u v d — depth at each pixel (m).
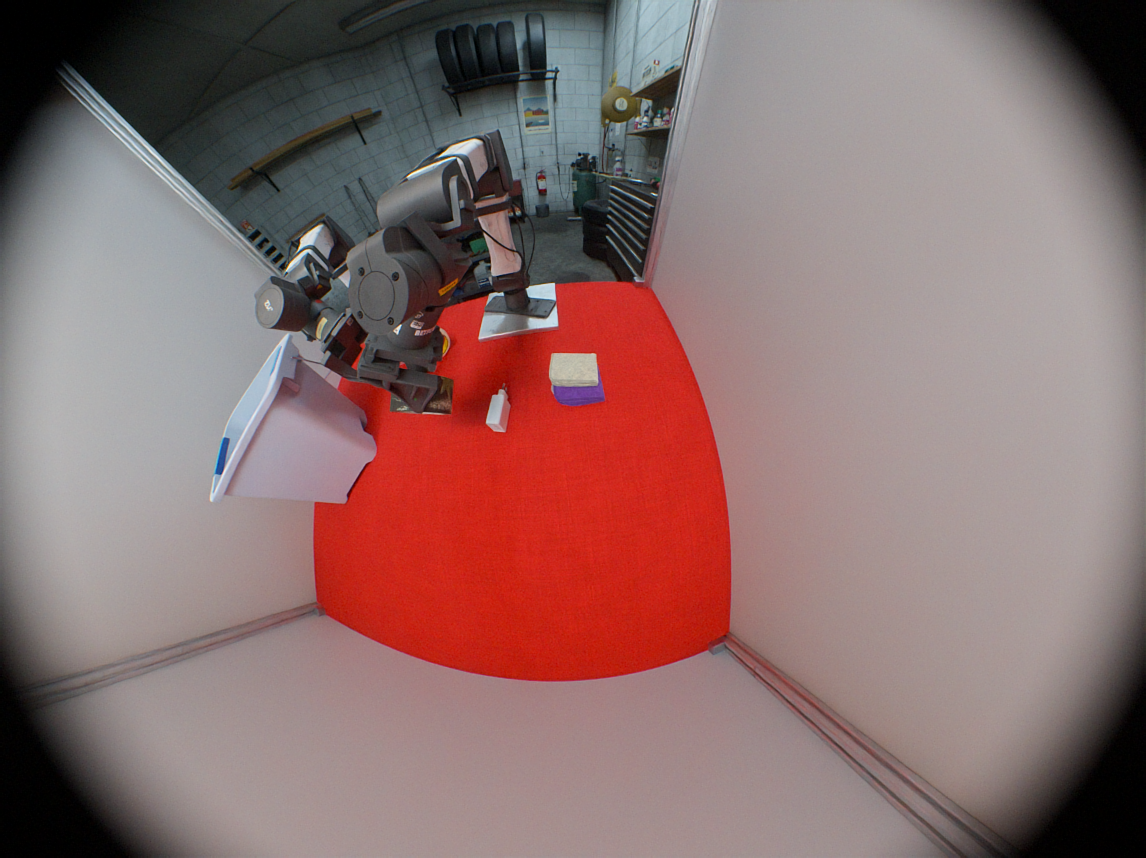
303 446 0.204
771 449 0.252
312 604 0.194
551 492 0.399
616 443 0.432
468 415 0.458
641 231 0.995
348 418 0.352
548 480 0.408
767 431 0.262
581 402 0.456
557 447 0.431
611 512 0.384
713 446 0.423
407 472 0.408
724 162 0.132
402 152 0.960
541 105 0.908
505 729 0.100
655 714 0.118
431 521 0.369
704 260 0.317
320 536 0.307
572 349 0.516
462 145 0.094
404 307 0.093
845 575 0.081
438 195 0.081
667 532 0.364
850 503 0.100
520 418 0.454
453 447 0.431
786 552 0.184
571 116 1.102
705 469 0.406
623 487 0.400
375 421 0.458
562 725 0.116
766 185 0.103
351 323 0.175
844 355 0.106
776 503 0.230
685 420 0.447
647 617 0.293
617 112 0.662
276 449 0.148
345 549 0.309
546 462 0.420
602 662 0.249
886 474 0.064
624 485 0.402
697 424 0.443
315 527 0.315
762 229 0.151
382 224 0.081
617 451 0.426
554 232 2.390
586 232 1.740
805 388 0.174
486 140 0.106
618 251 1.436
